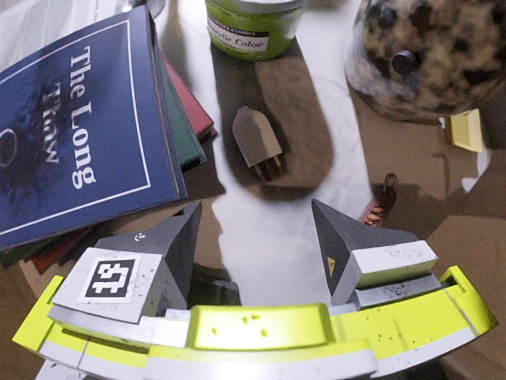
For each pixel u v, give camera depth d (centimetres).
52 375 5.7
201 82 18.4
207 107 18.4
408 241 8.0
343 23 21.2
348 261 7.7
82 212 9.4
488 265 41.9
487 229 31.1
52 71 9.2
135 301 5.3
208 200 18.1
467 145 23.0
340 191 20.0
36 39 15.2
